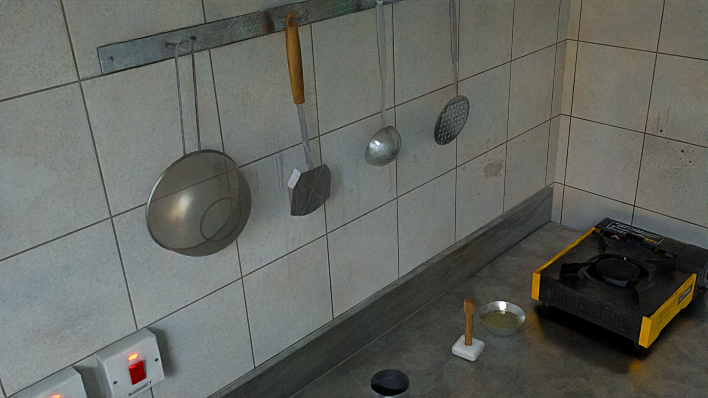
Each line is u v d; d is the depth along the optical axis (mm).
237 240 1164
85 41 885
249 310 1231
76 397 987
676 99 1609
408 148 1421
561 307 1527
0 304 905
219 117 1066
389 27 1278
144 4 928
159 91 981
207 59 1021
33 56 845
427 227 1552
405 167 1433
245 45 1062
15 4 814
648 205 1752
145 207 1019
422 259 1575
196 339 1162
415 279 1545
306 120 1197
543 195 1868
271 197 1191
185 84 1007
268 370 1285
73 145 914
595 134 1790
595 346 1446
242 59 1066
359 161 1326
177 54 976
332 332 1389
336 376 1401
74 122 906
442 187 1549
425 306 1603
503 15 1525
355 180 1333
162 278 1077
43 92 866
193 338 1157
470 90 1518
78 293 981
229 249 1157
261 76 1101
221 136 1079
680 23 1544
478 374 1386
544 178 1882
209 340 1184
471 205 1657
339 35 1195
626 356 1413
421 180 1485
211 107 1051
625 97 1696
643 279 1507
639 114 1686
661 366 1381
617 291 1475
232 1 1023
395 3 1271
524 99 1690
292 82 1099
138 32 933
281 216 1221
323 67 1190
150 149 997
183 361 1156
